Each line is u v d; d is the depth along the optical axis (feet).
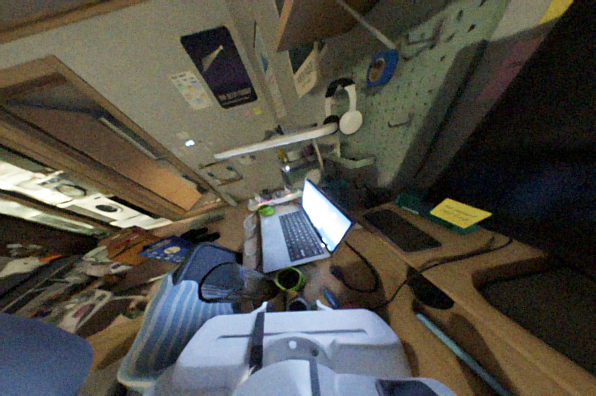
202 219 6.961
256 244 1.666
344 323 0.456
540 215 0.439
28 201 5.322
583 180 0.353
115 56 3.231
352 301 0.946
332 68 1.415
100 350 1.406
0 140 3.795
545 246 0.462
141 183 6.068
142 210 7.890
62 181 7.568
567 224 0.404
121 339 1.447
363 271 1.094
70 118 4.903
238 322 0.478
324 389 0.213
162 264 4.768
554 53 0.313
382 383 0.233
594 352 0.427
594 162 0.331
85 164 4.699
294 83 2.264
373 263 1.127
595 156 0.327
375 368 0.314
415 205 1.021
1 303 3.981
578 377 0.418
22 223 5.720
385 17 0.847
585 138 0.327
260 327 0.427
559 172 0.376
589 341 0.444
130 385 0.561
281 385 0.215
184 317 0.832
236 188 6.877
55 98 4.696
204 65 3.637
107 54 3.187
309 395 0.201
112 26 2.944
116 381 0.563
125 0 2.751
